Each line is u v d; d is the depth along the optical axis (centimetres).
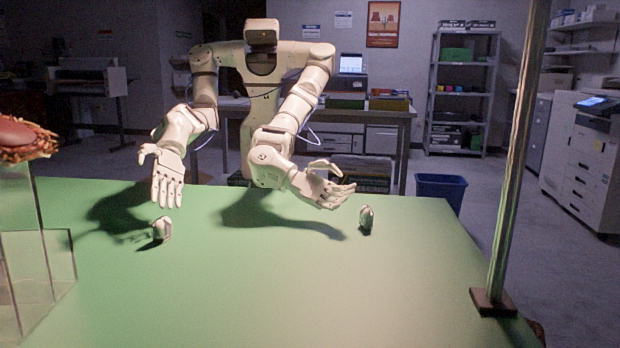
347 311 61.1
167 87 619.7
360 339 54.9
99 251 78.5
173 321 57.9
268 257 77.6
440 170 453.9
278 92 151.5
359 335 55.7
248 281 69.0
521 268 236.1
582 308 197.0
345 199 88.4
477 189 386.6
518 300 203.5
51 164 448.4
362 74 489.5
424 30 523.2
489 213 324.0
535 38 51.5
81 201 105.9
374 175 279.9
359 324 58.1
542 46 51.6
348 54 497.0
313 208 104.2
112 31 594.1
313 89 133.6
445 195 279.3
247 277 70.3
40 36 615.9
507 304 61.4
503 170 459.1
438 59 511.0
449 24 483.5
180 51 653.7
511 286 216.5
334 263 75.8
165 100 616.2
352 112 249.9
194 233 87.7
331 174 284.9
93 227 89.6
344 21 536.2
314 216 98.8
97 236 85.1
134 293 64.6
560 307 197.7
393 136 485.5
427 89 542.3
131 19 584.5
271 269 73.2
